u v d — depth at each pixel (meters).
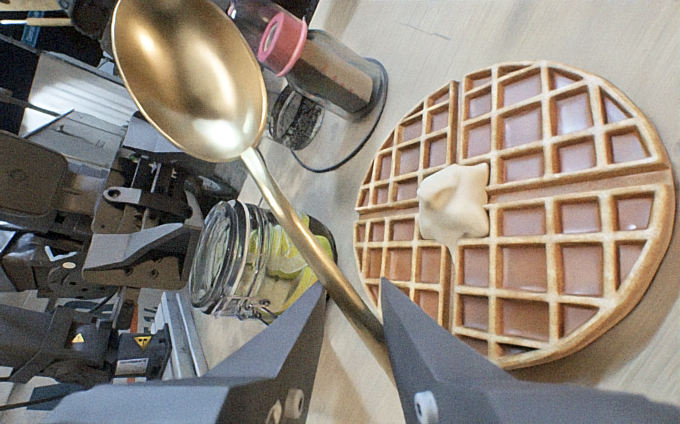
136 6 0.132
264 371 0.069
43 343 0.370
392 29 0.311
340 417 0.232
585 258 0.134
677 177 0.127
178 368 0.423
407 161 0.231
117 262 0.186
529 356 0.136
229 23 0.125
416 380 0.078
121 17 0.130
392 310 0.097
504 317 0.152
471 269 0.172
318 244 0.111
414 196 0.217
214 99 0.141
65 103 3.375
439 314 0.174
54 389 0.665
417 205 0.213
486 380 0.064
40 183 0.206
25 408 0.611
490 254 0.160
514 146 0.171
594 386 0.130
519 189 0.162
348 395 0.232
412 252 0.206
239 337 0.395
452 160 0.198
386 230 0.222
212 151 0.128
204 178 2.981
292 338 0.081
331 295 0.112
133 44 0.134
